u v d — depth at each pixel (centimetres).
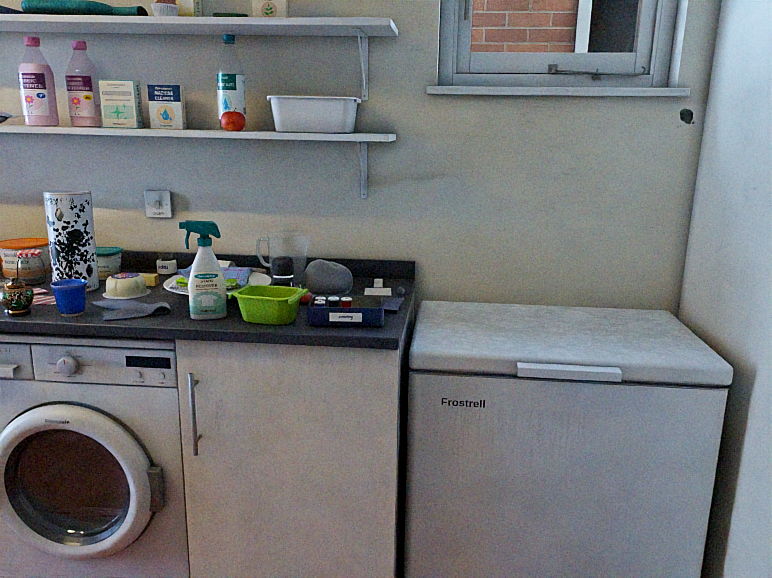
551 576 173.2
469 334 174.3
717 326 178.1
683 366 155.6
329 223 212.4
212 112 207.2
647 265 205.9
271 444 166.9
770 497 146.6
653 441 161.2
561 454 164.4
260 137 184.7
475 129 200.7
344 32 189.6
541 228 206.2
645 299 208.6
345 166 207.3
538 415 162.4
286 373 161.6
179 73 205.2
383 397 160.7
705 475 162.0
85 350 167.1
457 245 210.1
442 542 173.9
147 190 214.9
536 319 188.8
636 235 203.9
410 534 174.4
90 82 198.8
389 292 194.5
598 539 169.2
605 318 191.0
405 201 208.2
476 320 186.8
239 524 173.7
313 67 200.8
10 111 213.4
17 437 170.5
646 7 197.5
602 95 192.2
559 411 161.6
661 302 208.3
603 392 159.3
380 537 170.6
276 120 187.1
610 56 201.7
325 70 200.7
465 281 212.8
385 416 161.9
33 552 184.6
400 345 160.8
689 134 195.2
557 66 203.9
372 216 210.4
